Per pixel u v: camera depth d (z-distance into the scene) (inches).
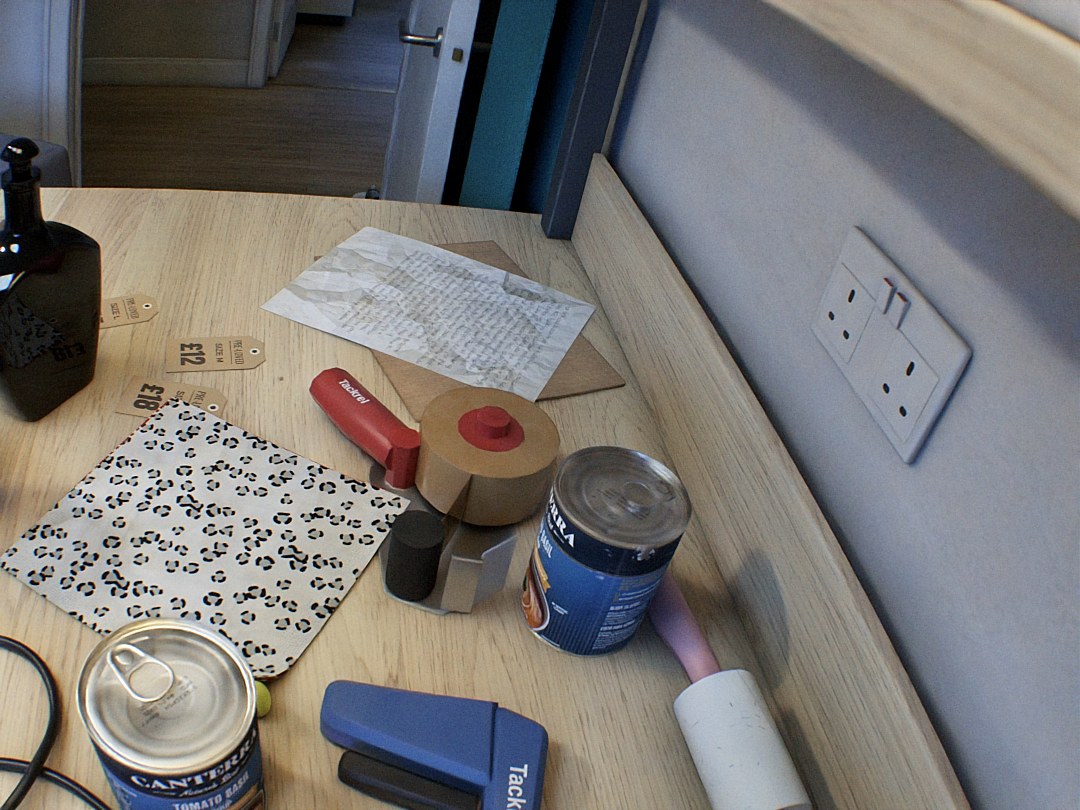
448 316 33.50
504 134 44.25
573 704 21.16
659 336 31.01
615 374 32.92
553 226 40.61
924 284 19.18
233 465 25.01
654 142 35.16
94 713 13.39
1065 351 14.77
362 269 35.11
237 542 22.77
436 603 22.73
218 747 13.64
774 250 26.01
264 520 23.62
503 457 24.67
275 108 142.70
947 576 17.92
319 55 172.20
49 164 53.89
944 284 18.46
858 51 4.98
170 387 27.12
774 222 26.01
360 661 20.83
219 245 34.77
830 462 22.85
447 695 20.61
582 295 37.40
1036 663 14.86
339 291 33.50
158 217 35.71
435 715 18.86
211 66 144.81
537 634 22.62
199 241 34.73
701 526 27.42
